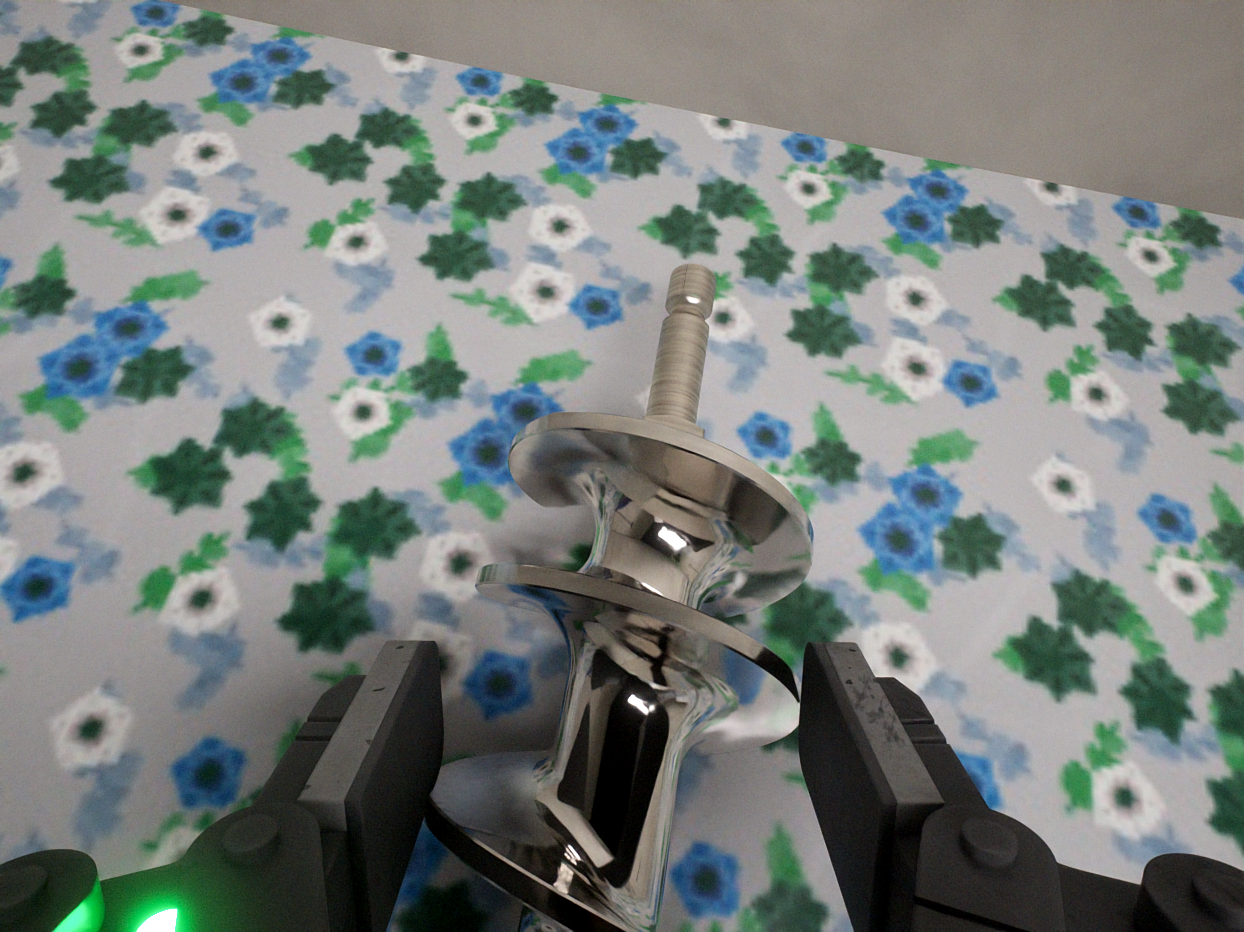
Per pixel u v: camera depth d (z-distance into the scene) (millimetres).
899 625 176
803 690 124
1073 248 225
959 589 180
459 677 164
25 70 224
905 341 207
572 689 131
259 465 180
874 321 209
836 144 235
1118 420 202
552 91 235
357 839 88
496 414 190
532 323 201
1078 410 202
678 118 235
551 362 197
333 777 90
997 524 188
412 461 183
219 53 232
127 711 157
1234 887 73
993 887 75
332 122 224
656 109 236
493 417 190
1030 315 214
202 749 155
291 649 164
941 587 180
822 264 216
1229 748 170
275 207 211
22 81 222
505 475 184
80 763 153
